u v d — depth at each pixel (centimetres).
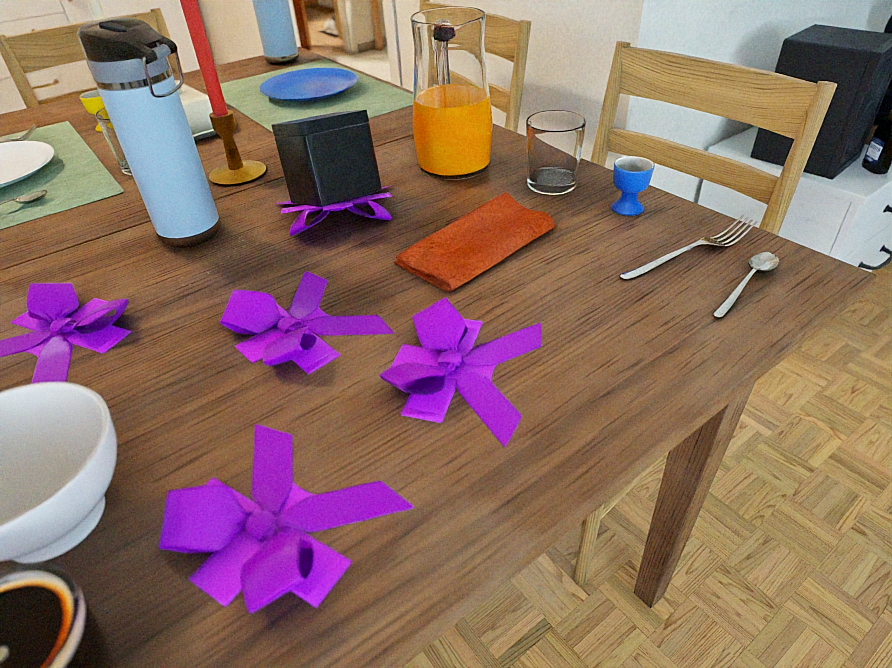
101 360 60.7
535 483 46.7
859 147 146.4
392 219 80.5
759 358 56.3
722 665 105.2
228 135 89.4
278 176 92.9
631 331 60.2
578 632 110.7
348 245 75.8
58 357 61.3
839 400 151.5
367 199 78.3
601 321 61.7
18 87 143.7
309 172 75.5
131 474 49.3
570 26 136.4
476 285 67.7
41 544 39.7
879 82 132.9
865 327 172.5
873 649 106.0
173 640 38.7
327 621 39.1
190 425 53.2
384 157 96.6
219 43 322.9
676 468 88.9
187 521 42.9
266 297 63.7
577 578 116.1
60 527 39.7
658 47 129.5
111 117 66.6
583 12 132.1
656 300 64.0
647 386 54.2
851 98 130.3
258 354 60.2
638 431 50.2
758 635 108.8
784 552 120.8
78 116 119.5
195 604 40.5
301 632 38.7
